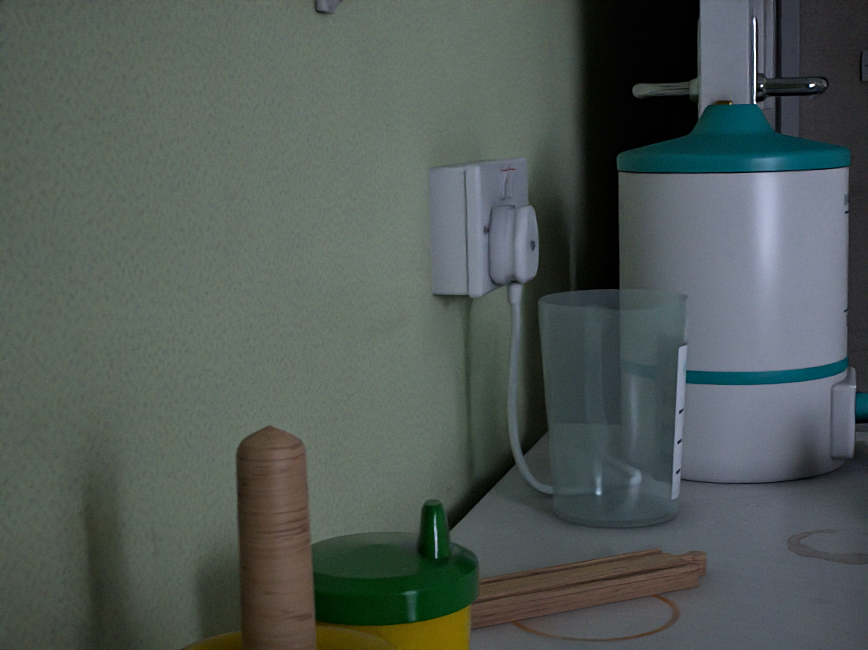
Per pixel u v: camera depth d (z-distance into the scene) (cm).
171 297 62.8
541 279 133.5
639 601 81.7
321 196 79.8
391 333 91.8
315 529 79.5
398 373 93.3
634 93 136.1
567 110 144.0
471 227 98.8
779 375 105.1
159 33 61.5
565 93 143.0
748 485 105.8
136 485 60.0
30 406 52.3
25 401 52.0
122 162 58.6
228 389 68.5
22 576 52.0
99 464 57.1
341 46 82.6
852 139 431.9
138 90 59.8
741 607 80.2
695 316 105.4
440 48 101.5
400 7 92.8
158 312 61.7
